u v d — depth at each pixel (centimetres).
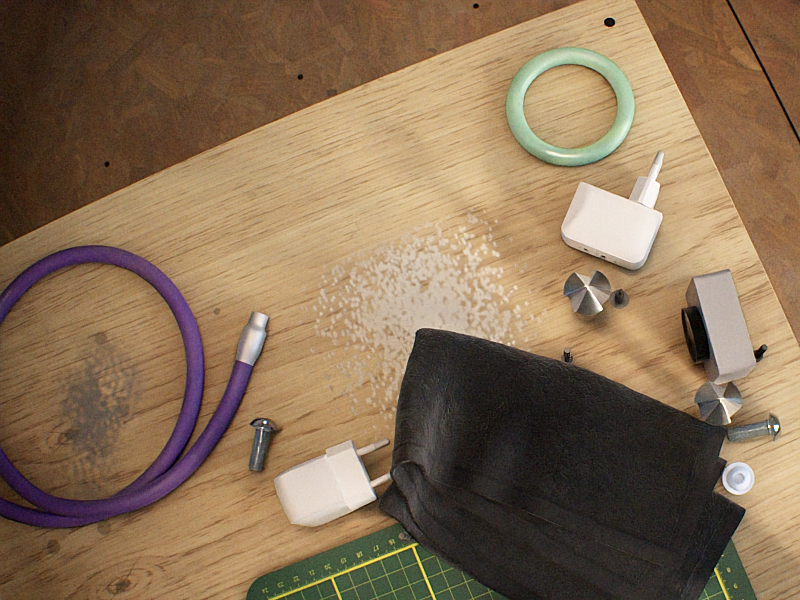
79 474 65.1
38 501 63.1
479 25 164.4
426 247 68.2
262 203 68.8
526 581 62.9
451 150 69.5
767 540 64.7
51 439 65.6
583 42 71.0
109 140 160.7
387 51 163.5
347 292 67.5
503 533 63.5
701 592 63.6
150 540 64.4
